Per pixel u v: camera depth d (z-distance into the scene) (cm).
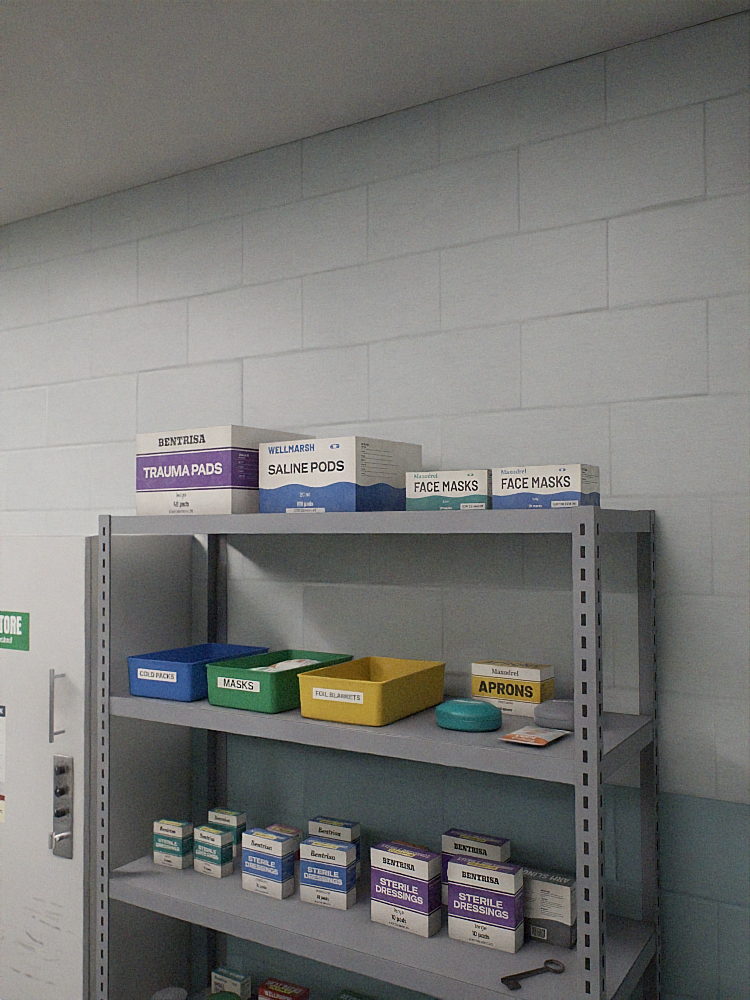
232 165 245.7
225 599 242.7
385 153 219.7
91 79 202.2
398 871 179.2
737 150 176.6
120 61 194.5
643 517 175.9
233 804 240.3
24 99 211.5
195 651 228.2
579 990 146.6
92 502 272.0
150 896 198.2
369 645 218.8
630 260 187.2
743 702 173.7
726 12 177.1
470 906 172.8
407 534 213.9
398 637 214.5
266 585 236.0
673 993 179.4
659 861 180.5
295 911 187.3
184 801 245.2
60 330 281.6
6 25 180.5
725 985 174.1
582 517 148.2
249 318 241.2
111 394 268.7
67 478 278.3
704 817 176.9
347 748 171.8
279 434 208.4
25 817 226.8
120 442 266.5
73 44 187.6
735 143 176.8
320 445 187.1
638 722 176.2
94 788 218.3
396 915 179.3
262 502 196.4
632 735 166.0
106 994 204.4
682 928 178.6
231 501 194.8
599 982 144.9
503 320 202.1
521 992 154.2
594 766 146.2
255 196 241.1
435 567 209.7
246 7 174.6
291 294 233.9
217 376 246.7
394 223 217.9
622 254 188.2
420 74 200.7
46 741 223.3
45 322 285.8
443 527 162.1
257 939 182.2
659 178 184.5
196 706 194.2
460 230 208.4
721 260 177.7
